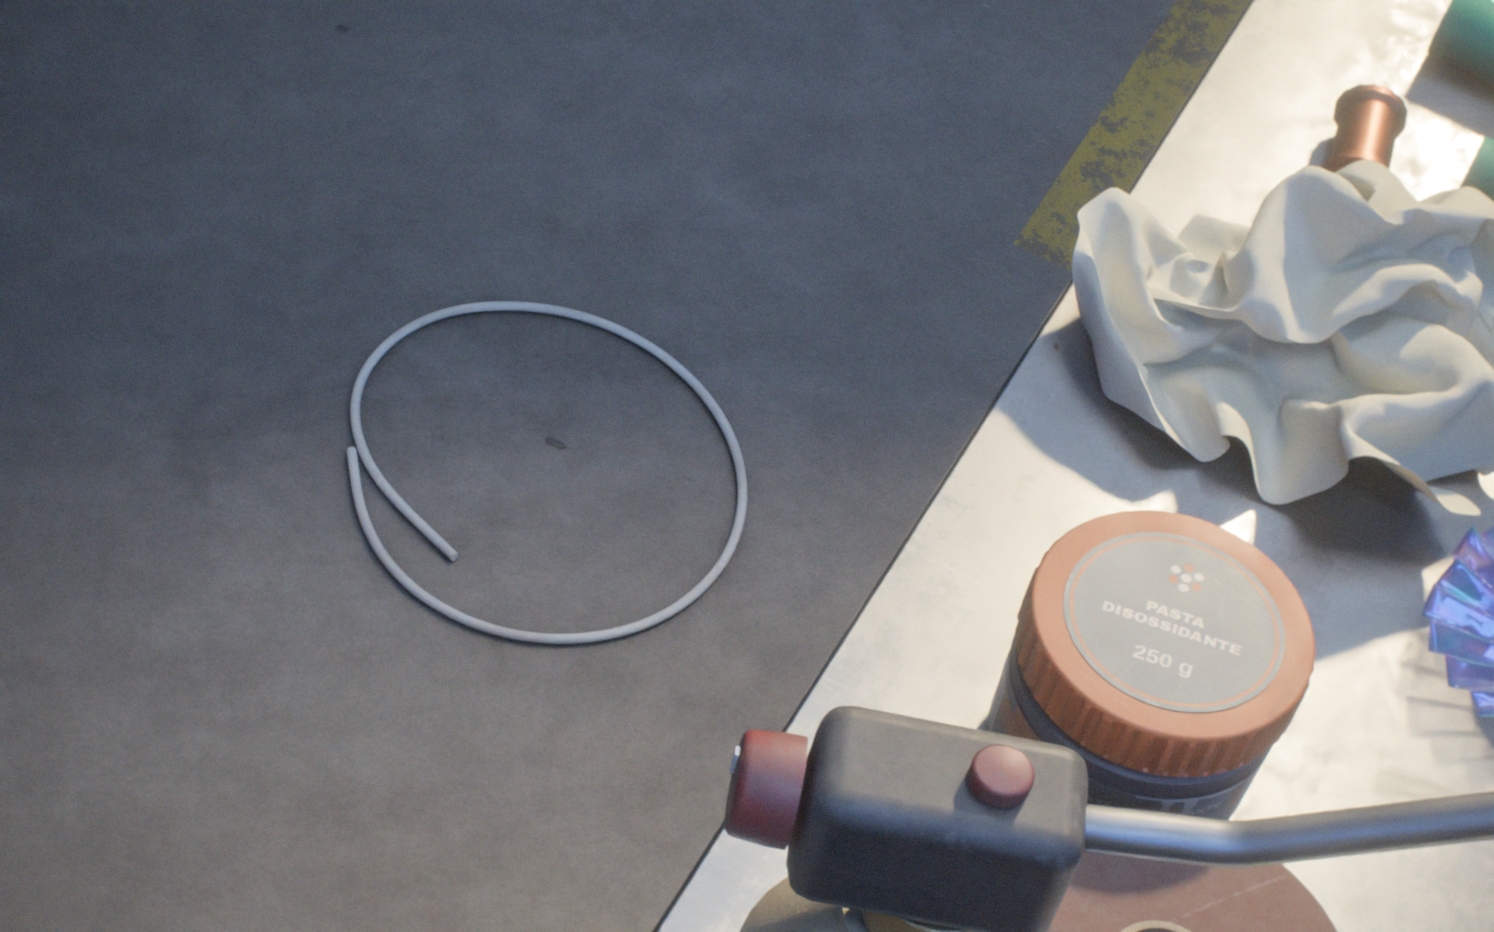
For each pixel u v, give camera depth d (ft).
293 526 6.564
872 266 7.288
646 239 7.222
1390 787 3.010
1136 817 2.065
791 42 7.698
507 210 7.205
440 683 6.387
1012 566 3.097
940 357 7.151
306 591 6.469
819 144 7.501
